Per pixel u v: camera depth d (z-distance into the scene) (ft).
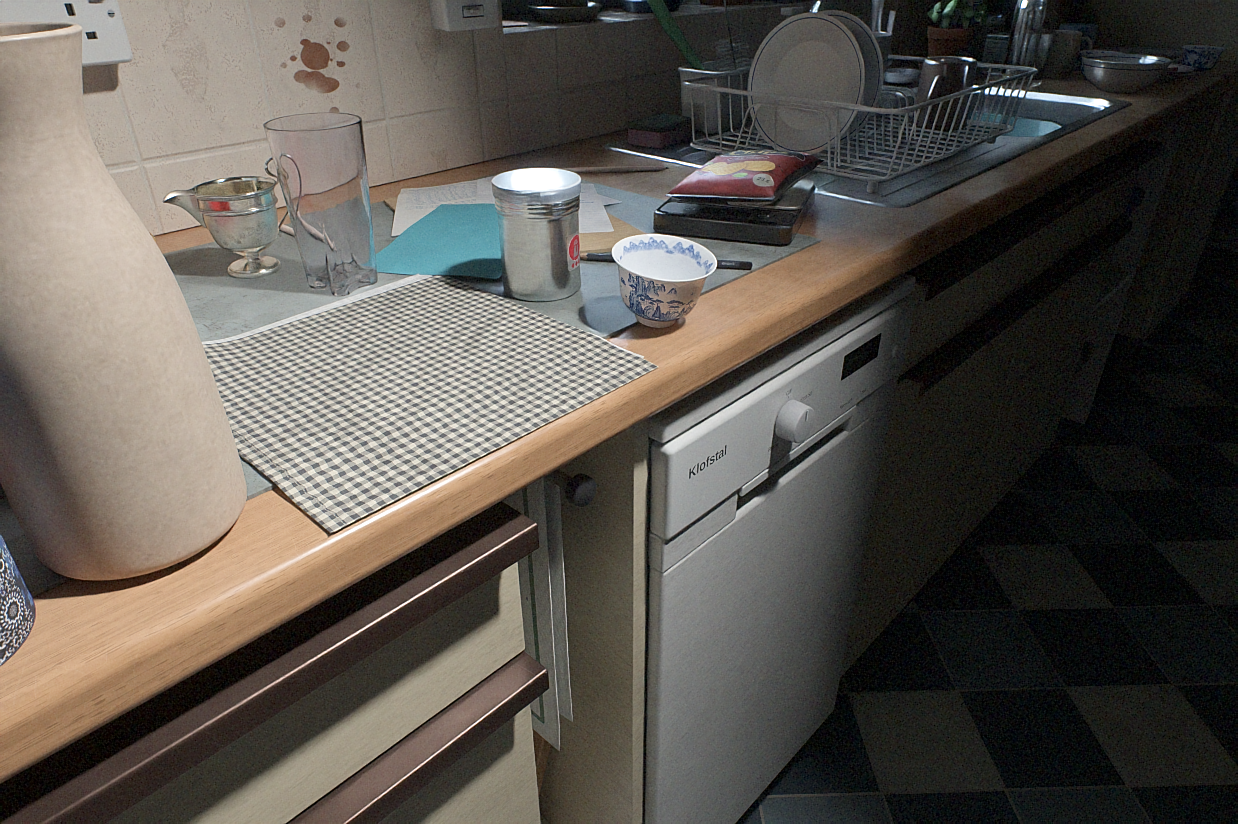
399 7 3.265
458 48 3.522
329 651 1.512
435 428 1.742
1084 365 7.270
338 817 1.726
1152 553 5.920
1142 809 4.194
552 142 4.091
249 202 2.390
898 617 5.382
